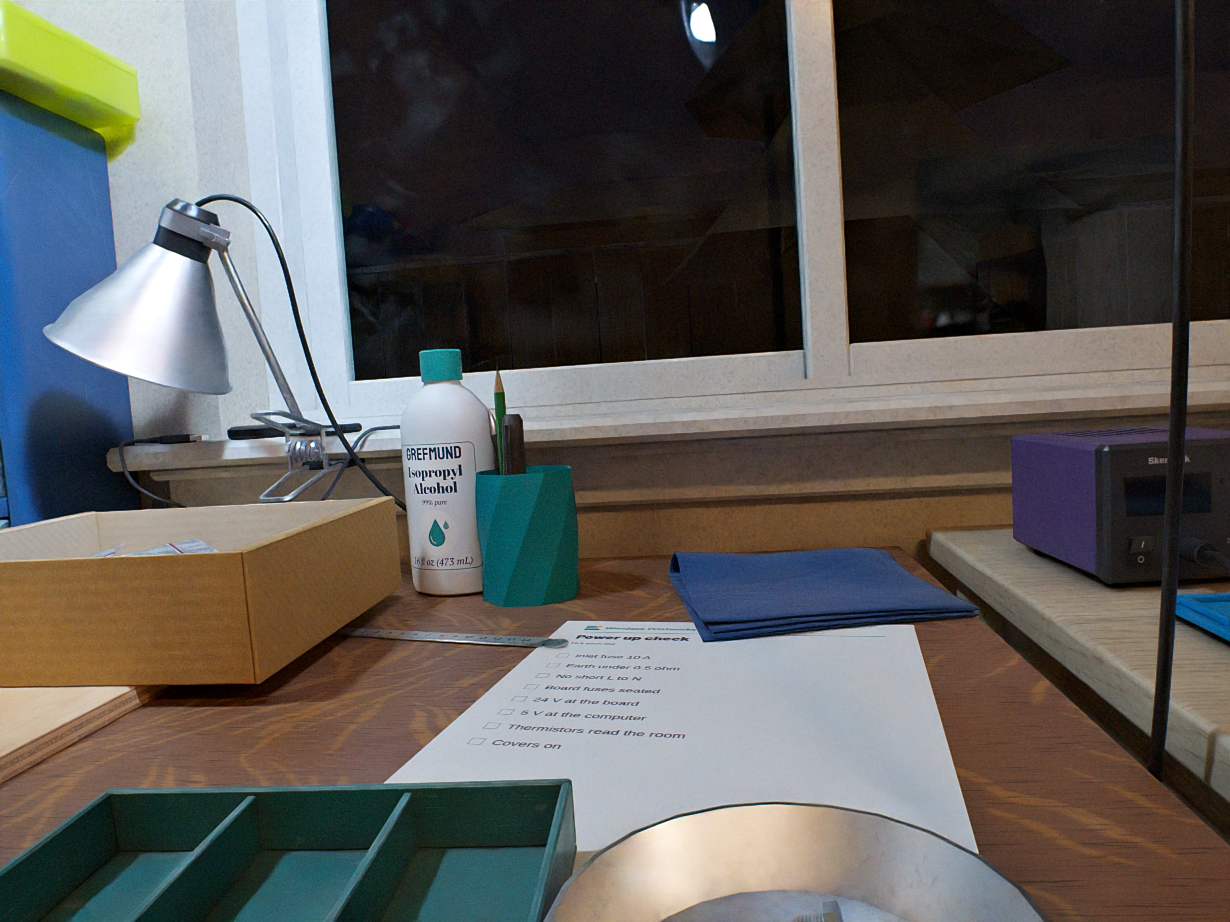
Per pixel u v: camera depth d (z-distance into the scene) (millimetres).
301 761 349
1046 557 568
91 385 753
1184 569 464
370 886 224
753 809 228
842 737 338
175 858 268
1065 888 229
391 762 343
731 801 292
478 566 630
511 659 471
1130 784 283
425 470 623
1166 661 282
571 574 605
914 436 693
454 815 265
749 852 224
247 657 415
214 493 800
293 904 240
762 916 209
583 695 406
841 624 487
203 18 805
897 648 444
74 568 420
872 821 218
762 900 215
